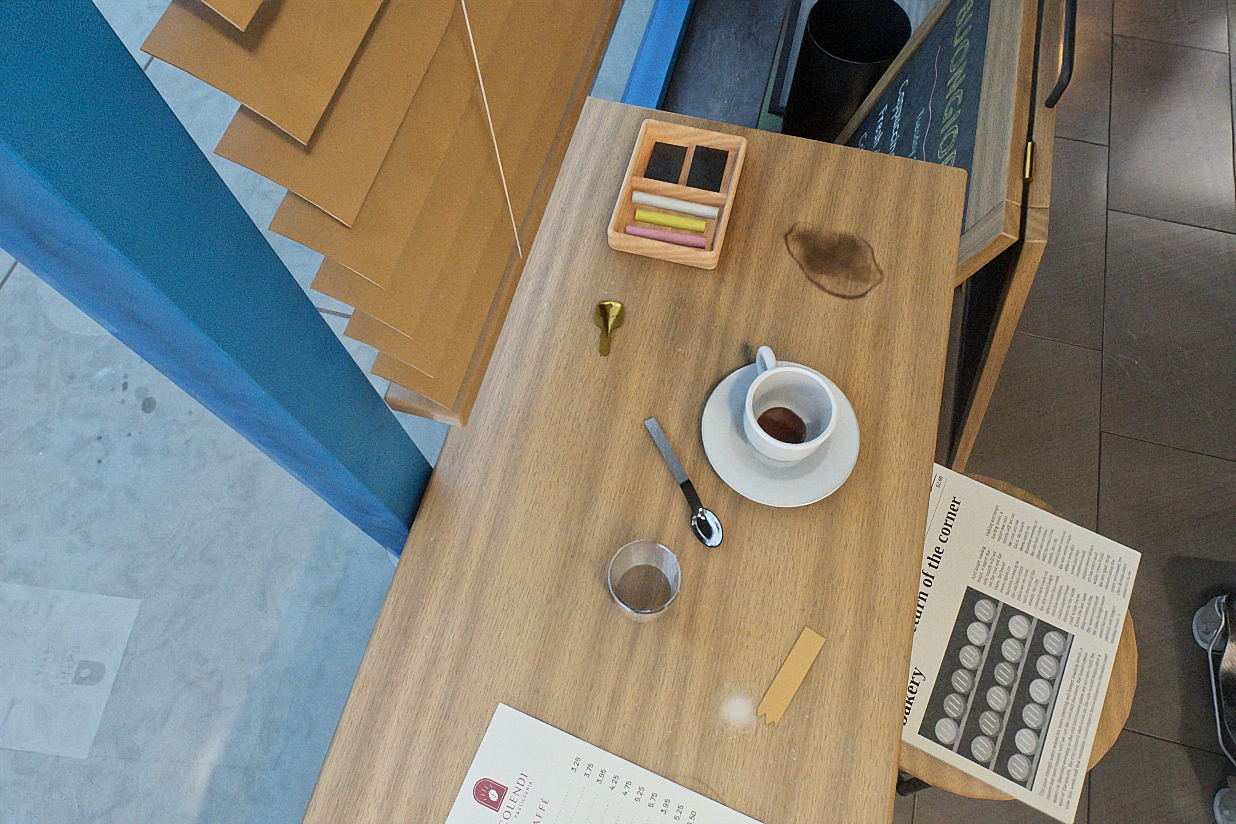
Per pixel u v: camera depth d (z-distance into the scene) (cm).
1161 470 164.9
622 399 61.4
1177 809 140.2
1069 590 81.9
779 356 62.7
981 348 119.8
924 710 77.5
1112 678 79.3
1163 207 190.9
